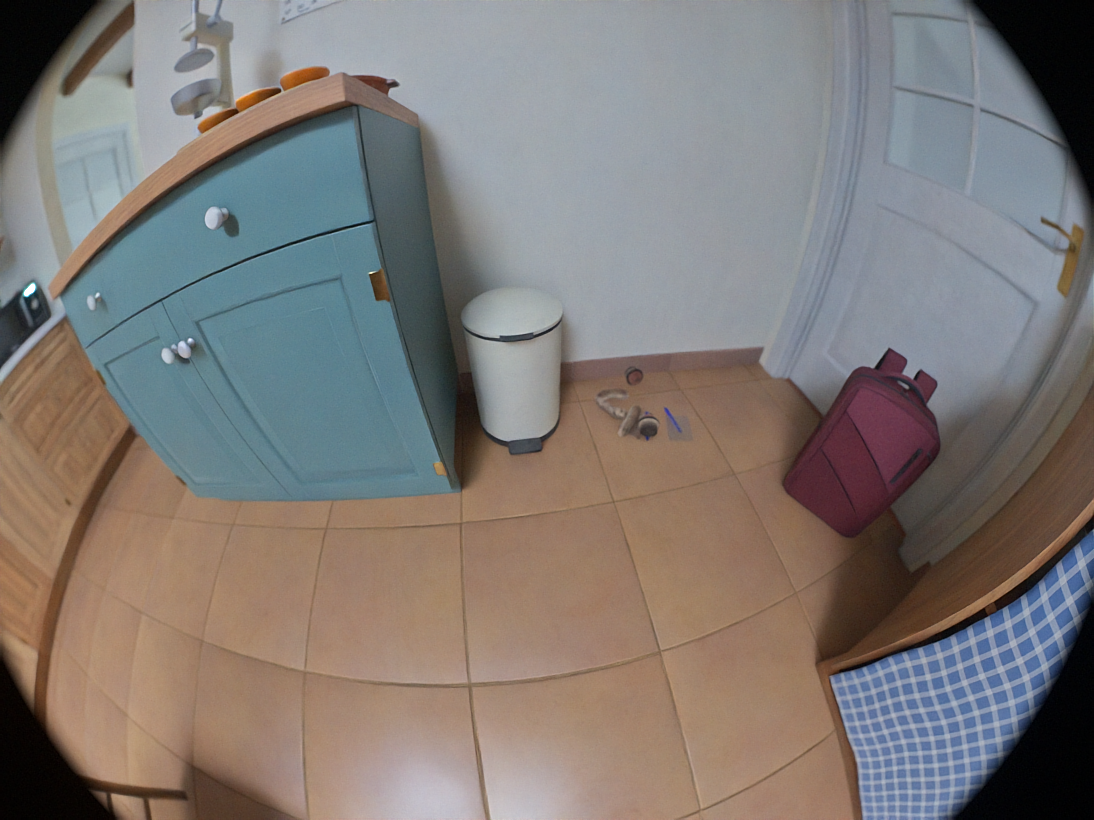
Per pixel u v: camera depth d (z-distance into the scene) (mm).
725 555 681
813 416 1018
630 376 1149
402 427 594
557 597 646
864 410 515
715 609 584
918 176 359
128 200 170
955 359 408
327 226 340
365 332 455
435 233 799
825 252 811
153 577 500
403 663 520
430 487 731
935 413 496
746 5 342
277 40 313
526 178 736
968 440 367
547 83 567
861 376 530
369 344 469
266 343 428
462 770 351
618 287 987
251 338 415
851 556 593
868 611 458
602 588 656
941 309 433
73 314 214
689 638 544
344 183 310
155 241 250
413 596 641
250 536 704
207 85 211
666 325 1105
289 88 229
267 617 539
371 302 426
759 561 652
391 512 810
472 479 895
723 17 393
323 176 296
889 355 495
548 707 462
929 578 336
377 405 558
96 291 228
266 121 208
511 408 871
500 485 879
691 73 540
